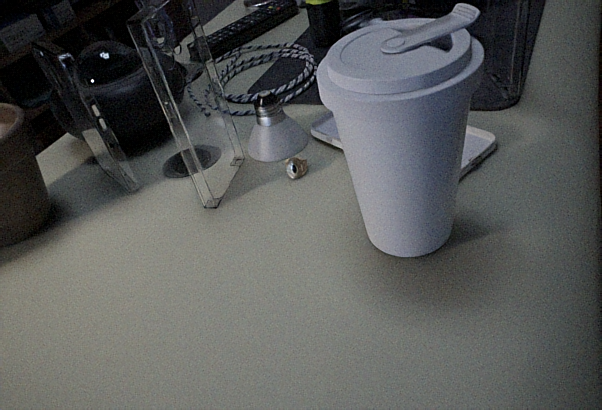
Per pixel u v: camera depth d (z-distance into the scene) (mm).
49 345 357
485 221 369
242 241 403
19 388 334
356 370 296
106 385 322
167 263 399
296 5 785
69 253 433
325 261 368
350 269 357
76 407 314
